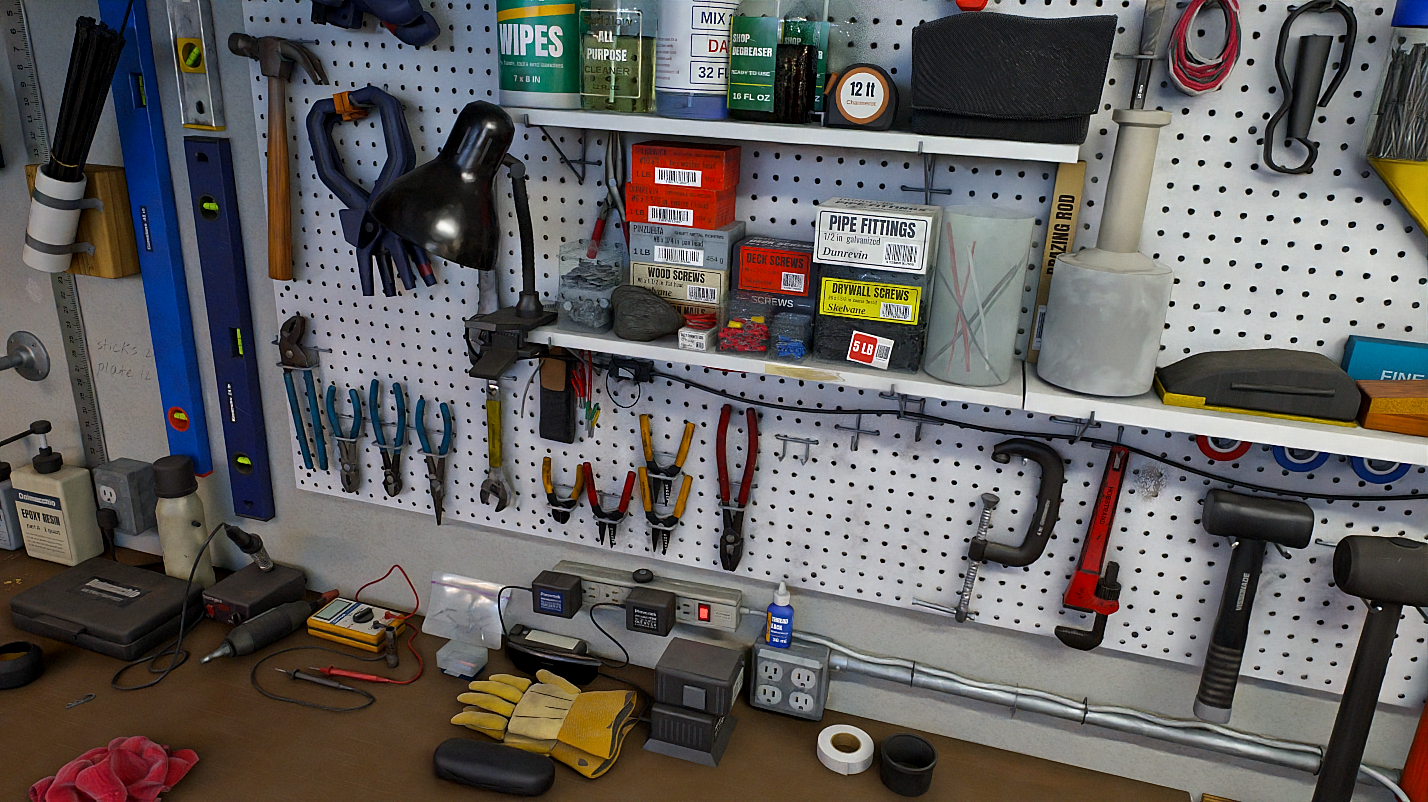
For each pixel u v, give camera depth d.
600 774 1.220
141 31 1.341
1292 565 1.096
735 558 1.289
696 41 0.976
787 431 1.231
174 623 1.458
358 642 1.450
